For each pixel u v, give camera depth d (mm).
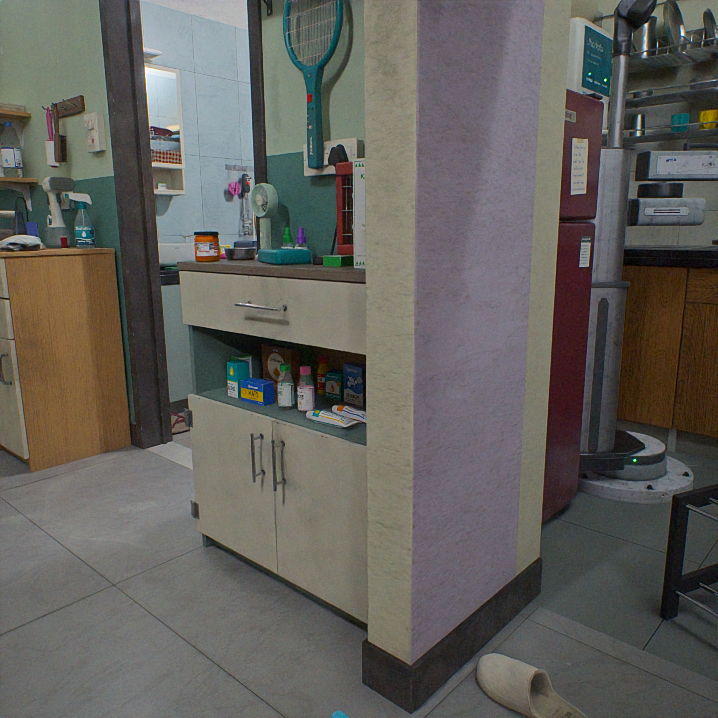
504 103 1191
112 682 1311
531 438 1478
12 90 3032
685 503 1437
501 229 1246
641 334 2610
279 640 1440
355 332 1281
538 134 1306
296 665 1357
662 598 1502
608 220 2039
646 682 1298
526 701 1200
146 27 3260
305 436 1442
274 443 1476
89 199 2515
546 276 1422
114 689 1291
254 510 1629
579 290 1875
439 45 1021
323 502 1436
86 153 2632
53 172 2873
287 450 1495
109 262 2566
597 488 2182
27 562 1788
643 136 2808
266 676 1325
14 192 3218
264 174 1884
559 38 1317
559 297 1778
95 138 2493
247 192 3804
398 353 1106
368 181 1089
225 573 1722
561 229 1729
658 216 2034
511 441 1403
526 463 1476
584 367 1985
